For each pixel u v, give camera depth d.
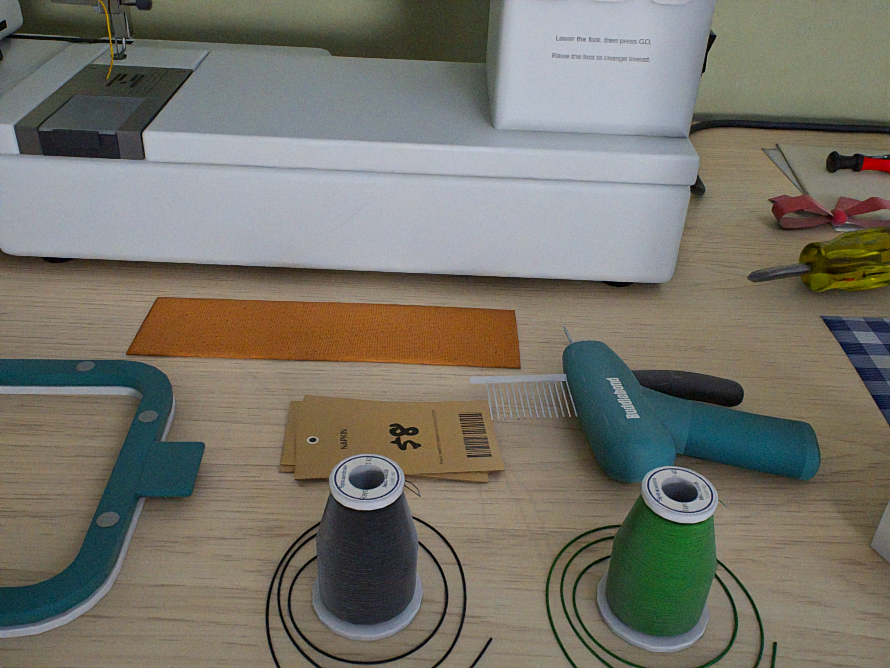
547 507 0.371
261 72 0.565
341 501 0.289
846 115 0.806
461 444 0.398
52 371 0.417
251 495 0.370
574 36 0.464
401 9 0.759
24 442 0.392
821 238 0.599
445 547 0.350
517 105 0.484
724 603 0.332
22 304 0.487
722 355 0.474
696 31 0.462
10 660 0.299
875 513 0.377
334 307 0.495
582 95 0.481
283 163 0.479
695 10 0.456
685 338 0.486
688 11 0.457
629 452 0.372
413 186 0.485
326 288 0.515
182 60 0.579
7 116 0.480
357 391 0.433
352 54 0.780
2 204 0.494
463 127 0.497
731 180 0.677
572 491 0.380
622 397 0.398
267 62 0.584
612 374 0.414
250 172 0.483
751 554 0.354
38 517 0.354
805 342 0.488
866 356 0.478
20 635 0.307
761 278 0.518
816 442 0.386
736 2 0.754
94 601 0.318
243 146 0.474
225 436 0.401
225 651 0.306
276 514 0.361
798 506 0.378
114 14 0.525
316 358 0.453
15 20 0.622
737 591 0.338
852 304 0.525
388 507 0.292
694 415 0.394
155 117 0.490
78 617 0.315
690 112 0.488
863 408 0.439
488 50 0.567
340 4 0.758
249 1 0.757
